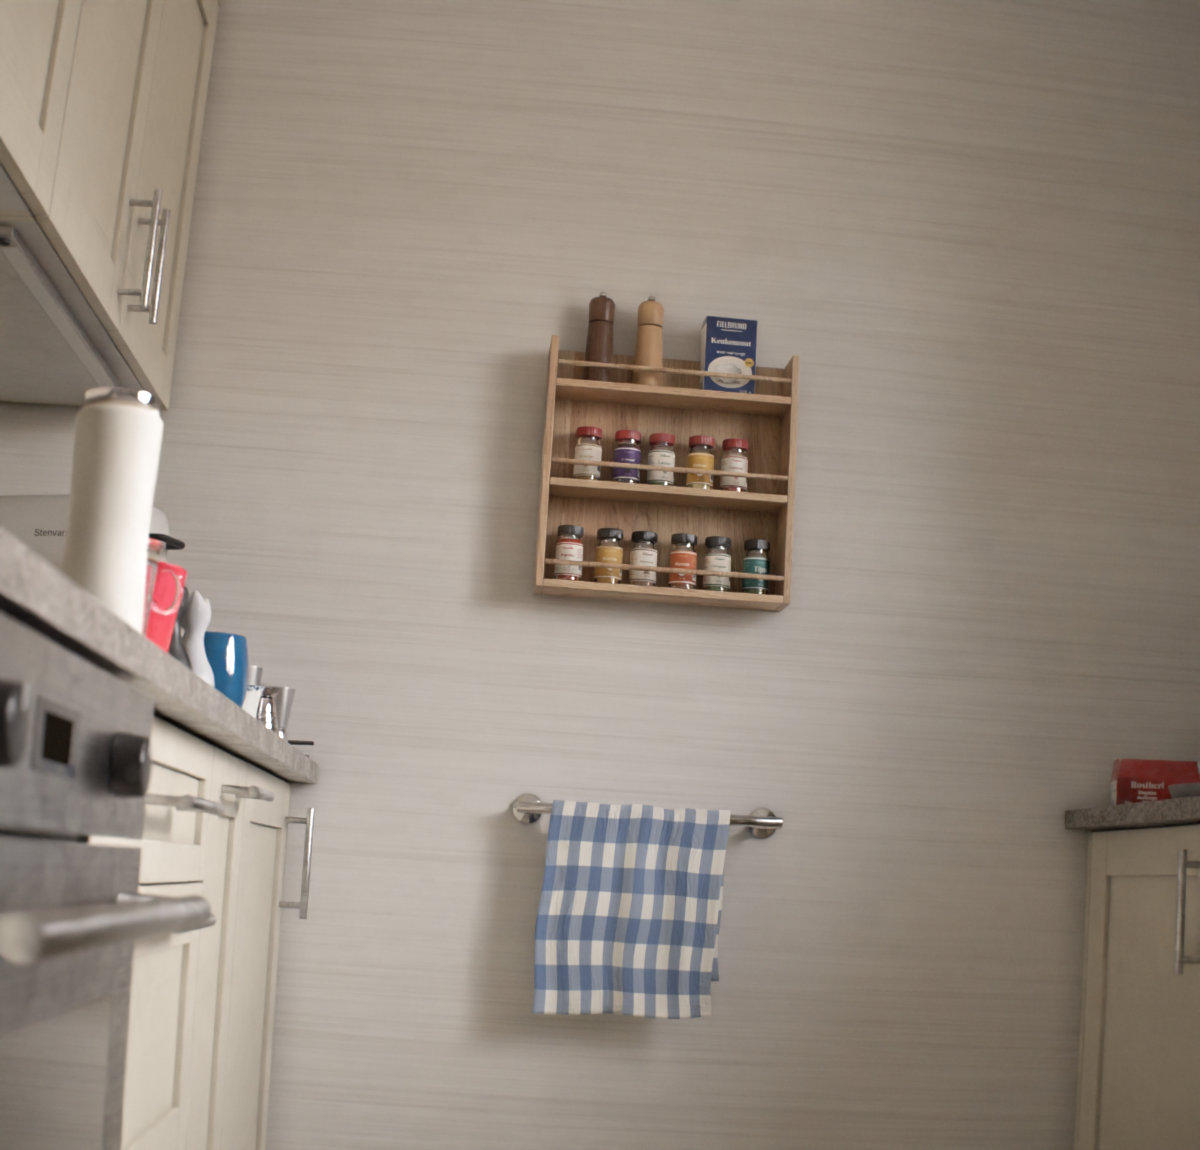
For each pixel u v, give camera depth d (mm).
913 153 2949
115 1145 1180
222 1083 2059
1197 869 2335
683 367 2854
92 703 1043
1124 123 2989
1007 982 2739
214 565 2754
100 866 1092
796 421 2769
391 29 2918
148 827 1522
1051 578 2848
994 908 2756
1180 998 2365
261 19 2905
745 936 2722
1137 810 2474
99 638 1051
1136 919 2559
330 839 2700
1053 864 2774
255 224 2846
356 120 2887
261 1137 2539
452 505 2796
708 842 2662
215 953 2002
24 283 2124
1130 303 2935
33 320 2318
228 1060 2107
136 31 2310
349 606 2759
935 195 2940
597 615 2785
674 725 2766
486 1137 2645
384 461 2799
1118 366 2915
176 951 1714
